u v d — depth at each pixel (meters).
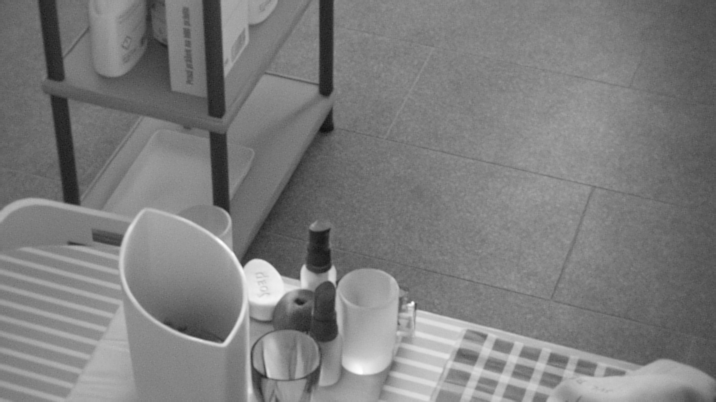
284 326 1.911
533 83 3.796
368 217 3.429
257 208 3.291
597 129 3.670
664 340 3.174
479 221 3.427
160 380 1.752
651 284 3.293
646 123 3.691
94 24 2.948
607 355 3.141
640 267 3.330
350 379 1.917
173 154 3.410
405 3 4.035
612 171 3.560
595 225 3.425
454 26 3.964
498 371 1.929
